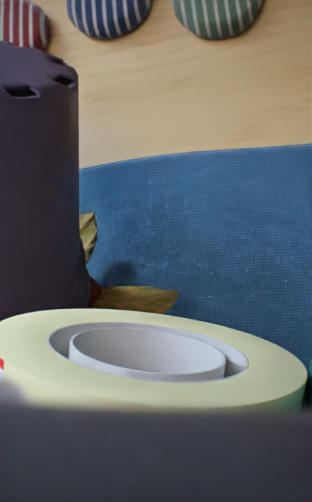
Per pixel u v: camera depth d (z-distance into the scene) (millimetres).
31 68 261
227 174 368
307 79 371
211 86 383
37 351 113
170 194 373
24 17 404
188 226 367
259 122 372
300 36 378
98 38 403
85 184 385
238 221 362
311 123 365
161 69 393
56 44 412
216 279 357
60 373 104
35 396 101
